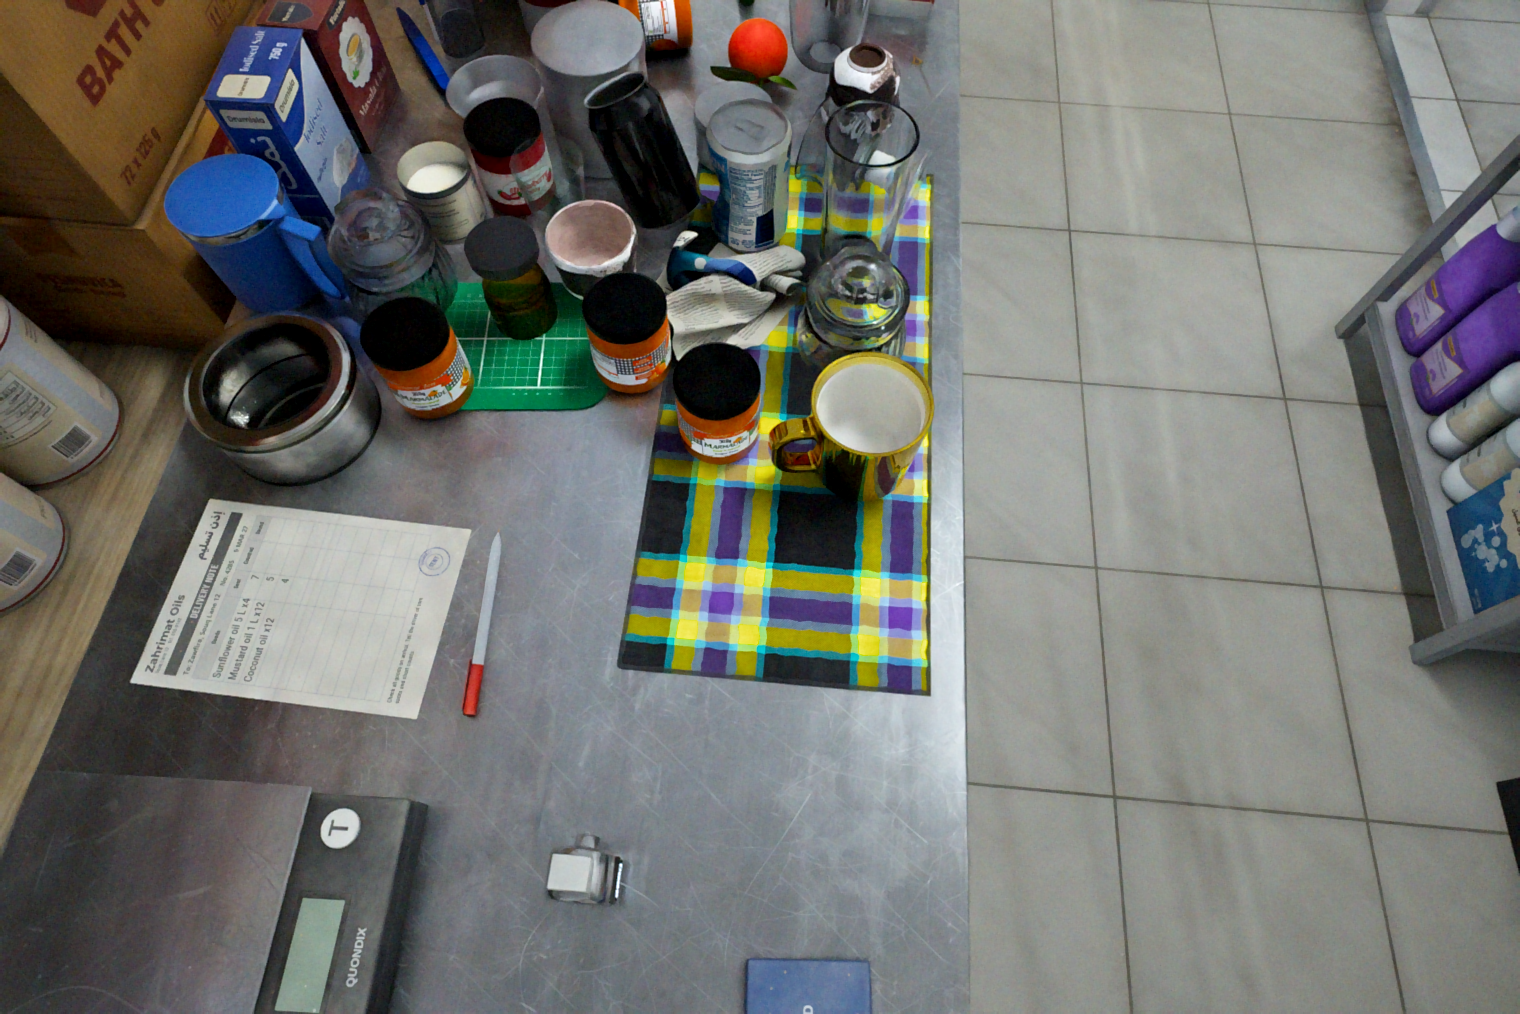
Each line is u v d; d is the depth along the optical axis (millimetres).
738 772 608
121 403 879
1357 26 2225
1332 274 1885
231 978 513
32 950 518
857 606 659
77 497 838
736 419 653
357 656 641
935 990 552
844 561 674
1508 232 1447
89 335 901
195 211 685
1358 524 1635
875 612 657
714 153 714
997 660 1519
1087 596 1570
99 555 813
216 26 818
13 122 653
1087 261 1896
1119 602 1566
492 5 946
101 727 618
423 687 631
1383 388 1657
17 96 631
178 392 889
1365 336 1817
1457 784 1437
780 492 699
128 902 530
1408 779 1440
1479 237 1497
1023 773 1439
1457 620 1433
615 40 749
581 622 653
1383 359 1668
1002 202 1966
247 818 550
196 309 844
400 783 603
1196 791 1429
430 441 717
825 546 680
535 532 684
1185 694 1497
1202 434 1714
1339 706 1490
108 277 808
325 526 684
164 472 704
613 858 555
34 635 780
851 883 578
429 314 670
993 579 1583
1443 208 1963
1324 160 2027
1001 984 1309
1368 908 1357
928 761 612
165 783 559
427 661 639
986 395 1749
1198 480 1671
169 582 664
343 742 615
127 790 557
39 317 880
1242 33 2211
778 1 952
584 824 593
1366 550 1612
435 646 644
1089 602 1566
